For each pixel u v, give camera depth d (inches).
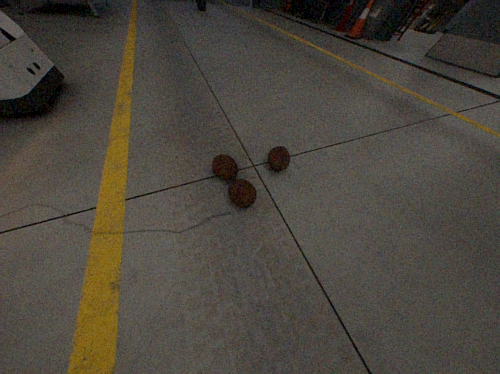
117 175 22.53
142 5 115.17
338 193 23.96
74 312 13.57
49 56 45.84
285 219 20.58
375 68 66.68
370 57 77.65
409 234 20.77
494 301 16.81
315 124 35.44
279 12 160.77
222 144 28.59
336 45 87.88
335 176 26.09
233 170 21.05
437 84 60.54
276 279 16.34
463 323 15.41
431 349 14.05
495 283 17.93
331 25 134.93
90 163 23.45
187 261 16.66
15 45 26.17
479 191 26.80
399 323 14.99
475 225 22.51
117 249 16.78
